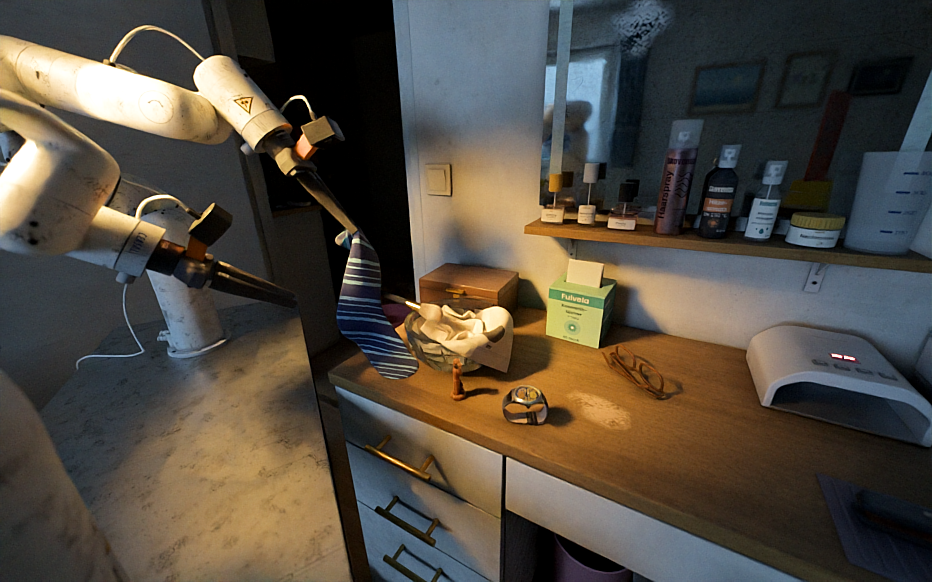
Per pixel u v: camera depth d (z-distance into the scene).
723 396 0.586
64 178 0.375
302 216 1.909
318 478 0.486
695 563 0.416
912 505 0.365
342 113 4.159
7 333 0.941
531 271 0.910
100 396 0.662
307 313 2.036
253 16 1.544
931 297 0.575
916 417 0.495
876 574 0.341
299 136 4.538
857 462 0.461
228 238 1.385
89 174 0.391
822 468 0.453
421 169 0.972
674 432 0.515
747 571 0.387
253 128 0.555
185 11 1.158
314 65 4.130
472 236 0.962
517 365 0.681
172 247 0.502
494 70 0.793
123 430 0.578
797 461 0.464
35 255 0.374
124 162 1.088
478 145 0.869
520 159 0.830
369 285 0.681
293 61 4.265
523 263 0.914
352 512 1.199
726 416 0.543
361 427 0.680
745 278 0.690
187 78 1.191
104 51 1.013
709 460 0.468
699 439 0.502
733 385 0.613
